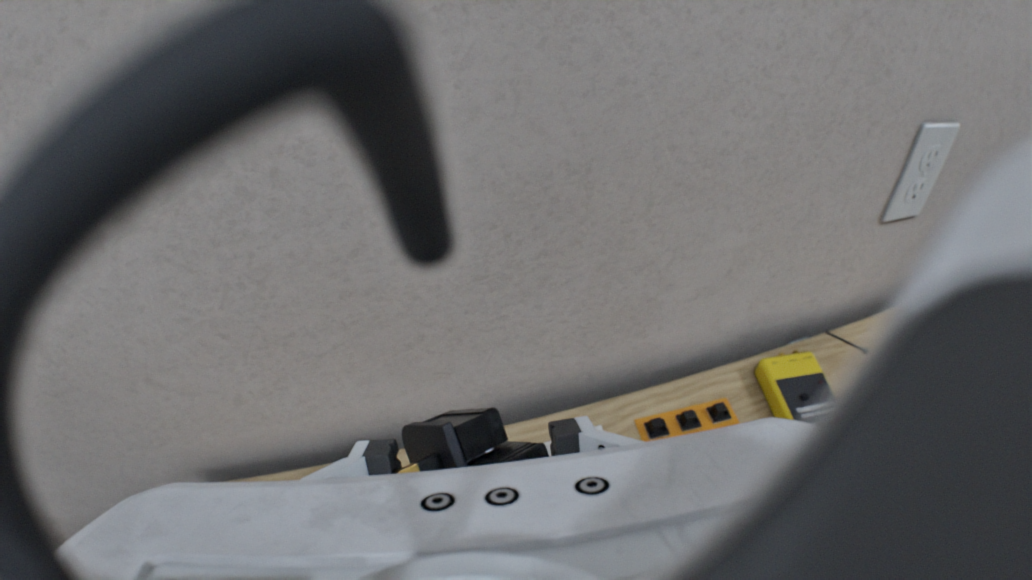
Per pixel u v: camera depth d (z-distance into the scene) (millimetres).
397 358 375
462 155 271
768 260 411
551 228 325
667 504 95
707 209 348
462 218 301
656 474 108
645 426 431
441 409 438
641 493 101
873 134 334
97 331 276
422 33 216
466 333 375
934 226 457
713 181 330
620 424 438
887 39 271
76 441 344
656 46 249
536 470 117
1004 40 286
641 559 82
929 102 322
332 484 116
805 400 409
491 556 66
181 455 395
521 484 111
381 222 287
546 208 312
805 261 429
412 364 385
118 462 380
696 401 450
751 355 526
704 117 290
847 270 463
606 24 234
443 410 440
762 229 380
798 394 414
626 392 503
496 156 277
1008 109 351
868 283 496
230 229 260
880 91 304
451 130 258
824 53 272
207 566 83
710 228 363
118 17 162
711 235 369
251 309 304
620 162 301
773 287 443
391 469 156
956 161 386
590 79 256
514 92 251
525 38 231
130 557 79
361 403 404
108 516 89
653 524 91
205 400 352
